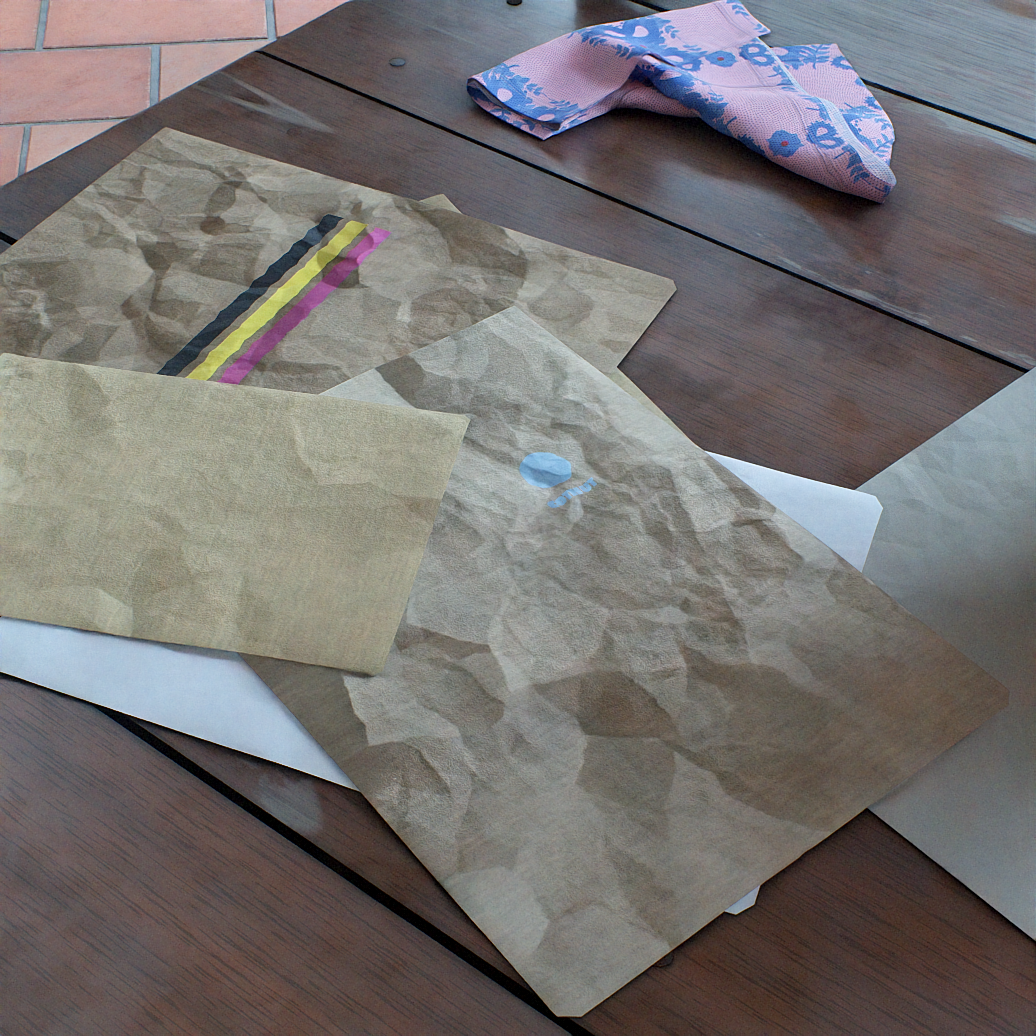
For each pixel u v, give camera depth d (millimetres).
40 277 853
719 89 981
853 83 1018
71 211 897
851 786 625
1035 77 1032
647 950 572
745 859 600
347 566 701
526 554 710
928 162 957
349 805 617
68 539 713
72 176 925
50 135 2431
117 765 628
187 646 671
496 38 1055
